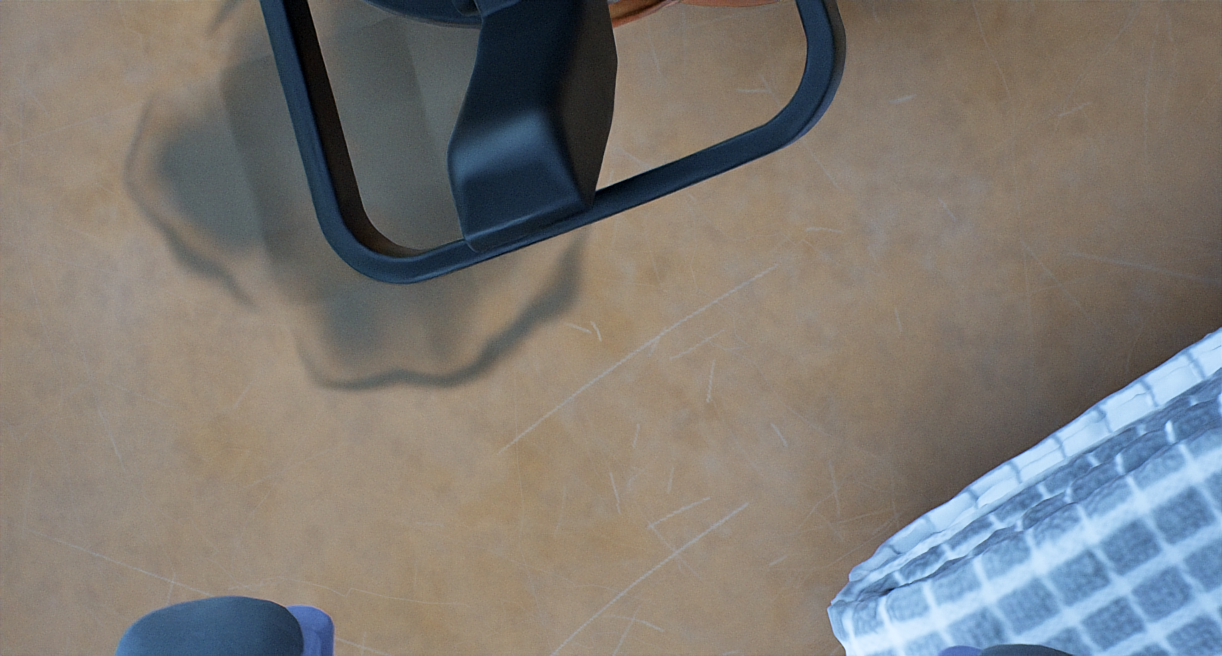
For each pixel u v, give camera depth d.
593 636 0.588
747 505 0.575
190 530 0.607
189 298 0.598
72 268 0.604
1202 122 0.540
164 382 0.603
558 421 0.582
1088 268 0.550
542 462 0.584
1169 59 0.539
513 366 0.583
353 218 0.332
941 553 0.513
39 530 0.616
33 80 0.599
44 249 0.605
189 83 0.591
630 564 0.583
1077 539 0.483
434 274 0.324
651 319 0.574
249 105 0.588
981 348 0.557
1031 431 0.558
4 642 0.623
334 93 0.582
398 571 0.596
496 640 0.593
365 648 0.601
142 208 0.598
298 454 0.598
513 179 0.291
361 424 0.593
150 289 0.600
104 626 0.616
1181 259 0.545
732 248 0.567
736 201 0.565
